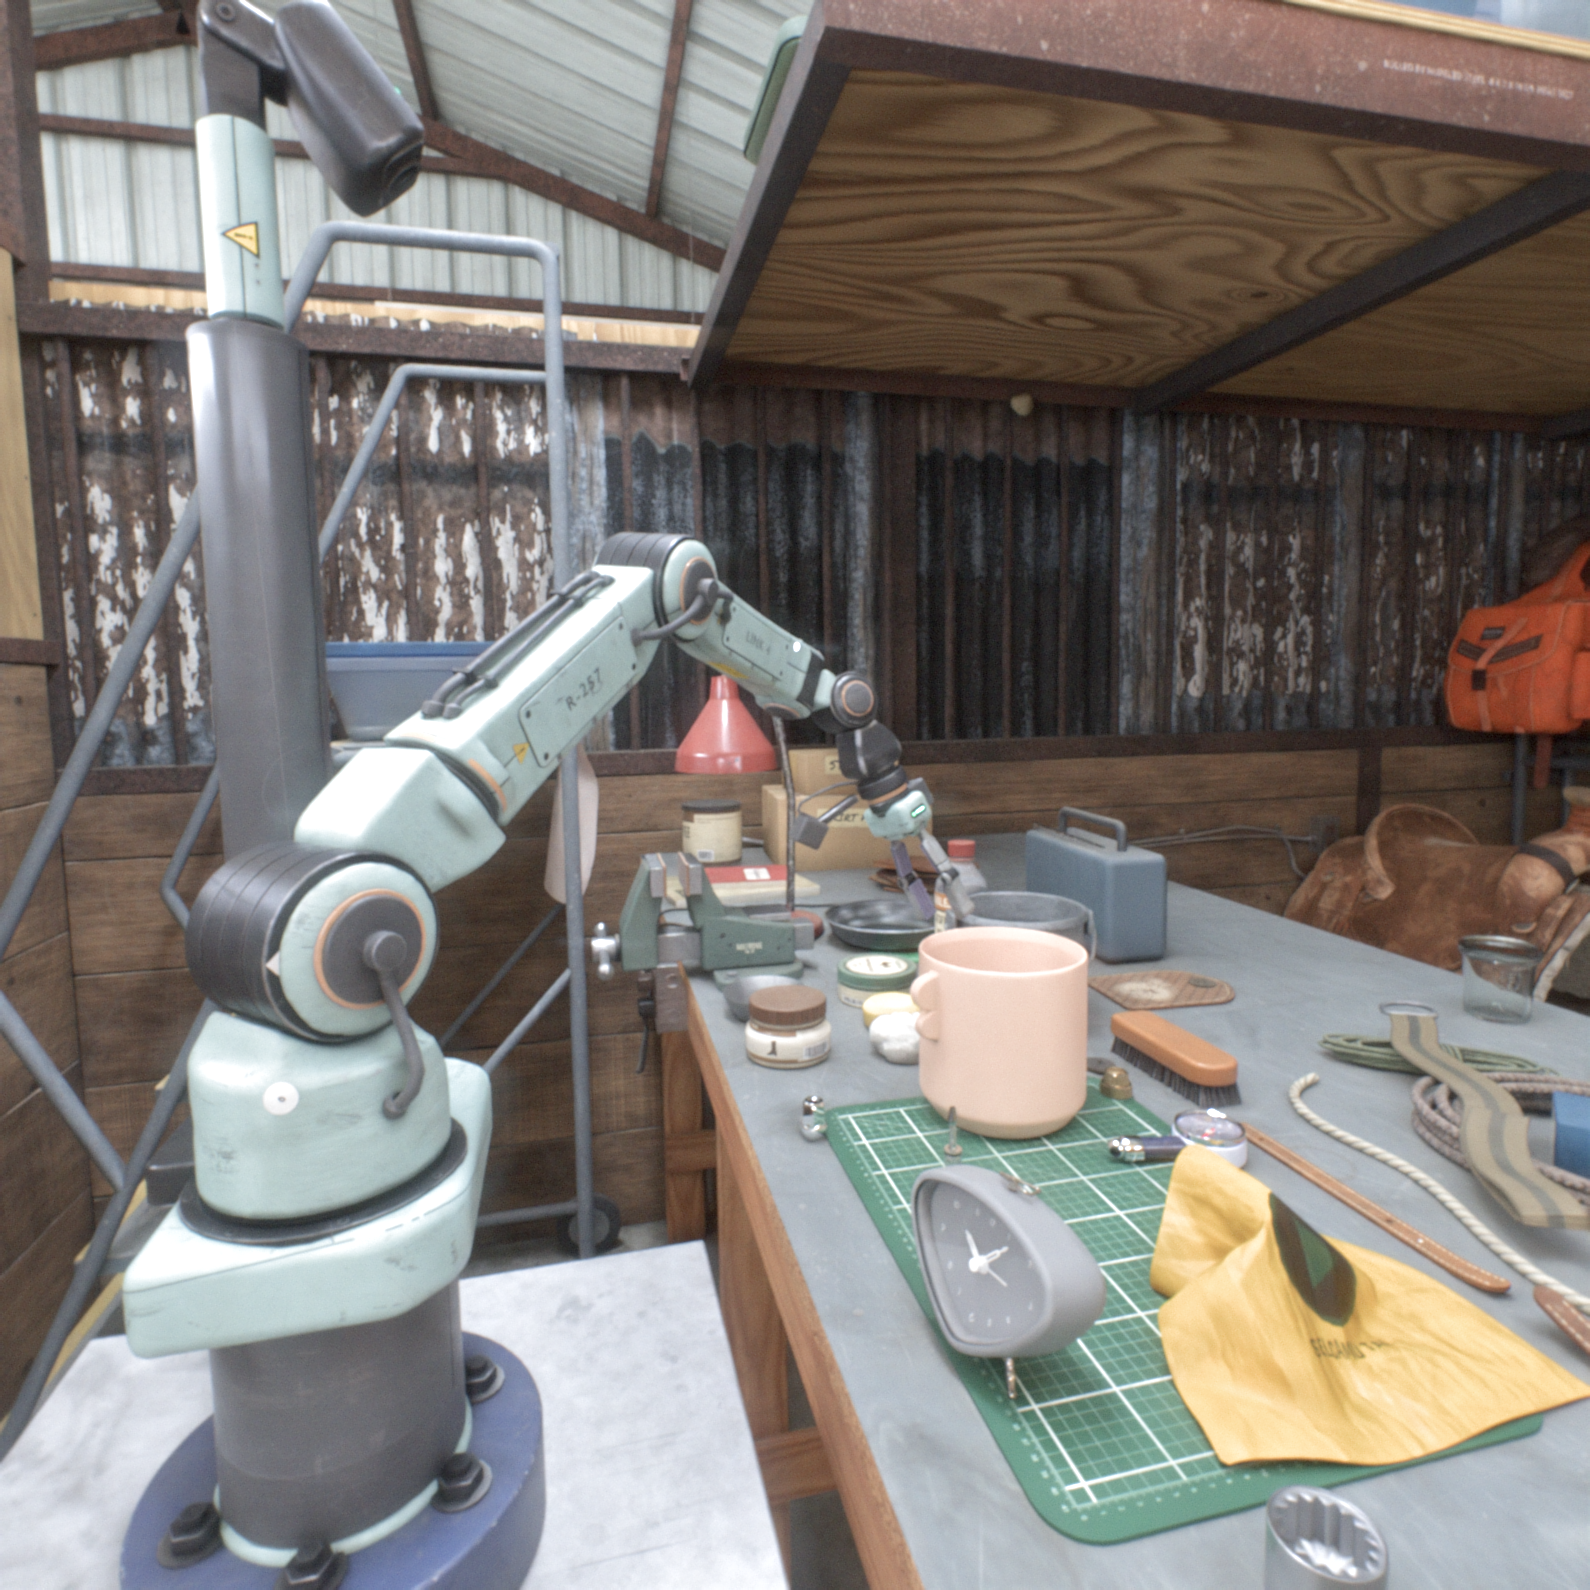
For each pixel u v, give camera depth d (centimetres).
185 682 201.4
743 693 232.2
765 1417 129.1
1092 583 252.5
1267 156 132.8
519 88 449.5
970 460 240.6
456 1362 41.4
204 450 44.0
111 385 194.7
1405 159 134.2
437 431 210.1
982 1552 41.9
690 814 198.4
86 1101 196.9
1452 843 230.3
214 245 43.9
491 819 43.9
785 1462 128.2
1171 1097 87.1
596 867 218.2
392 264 491.8
